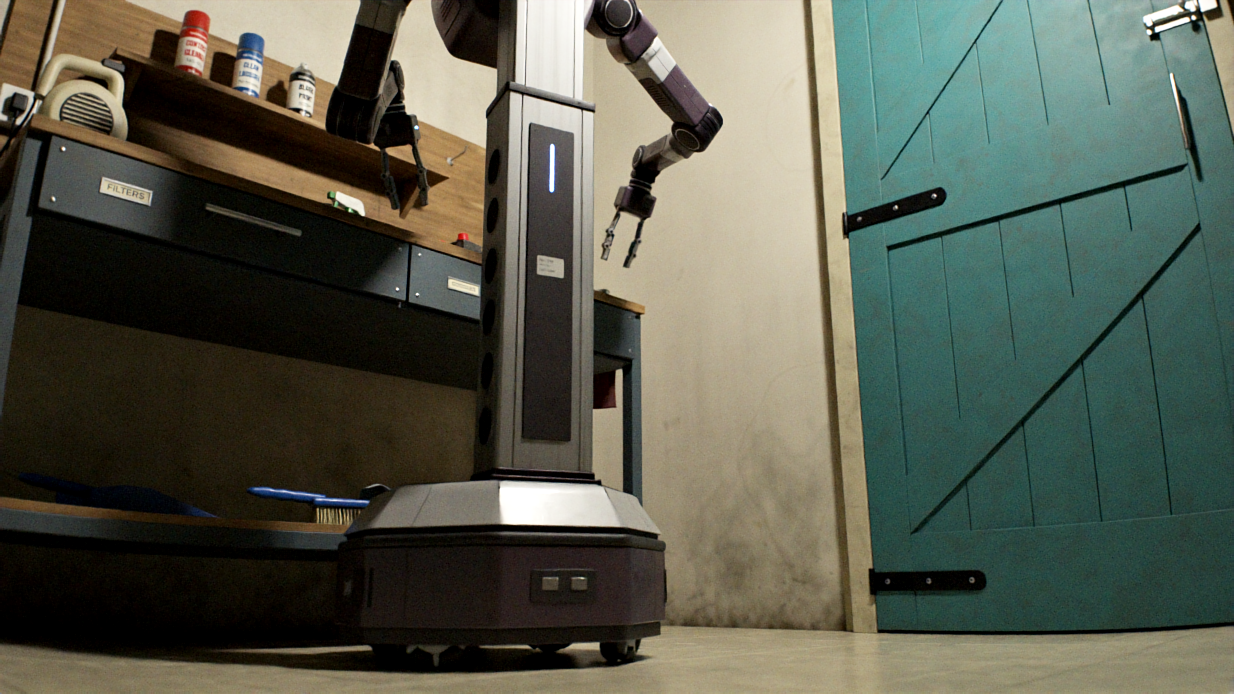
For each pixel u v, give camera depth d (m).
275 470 2.283
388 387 2.563
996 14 2.308
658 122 3.175
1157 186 1.960
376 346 2.208
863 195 2.470
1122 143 2.022
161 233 1.559
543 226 1.481
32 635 1.653
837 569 2.379
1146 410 1.895
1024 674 1.085
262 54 2.328
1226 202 1.841
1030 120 2.195
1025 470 2.049
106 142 1.513
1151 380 1.899
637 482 2.325
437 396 2.676
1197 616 1.733
